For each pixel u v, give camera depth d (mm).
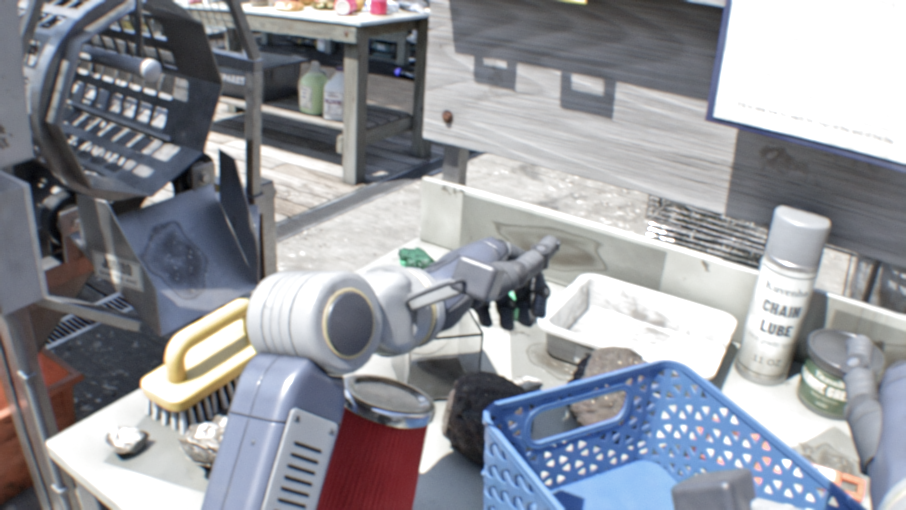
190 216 1613
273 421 414
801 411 752
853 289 2838
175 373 662
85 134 1736
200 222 1622
